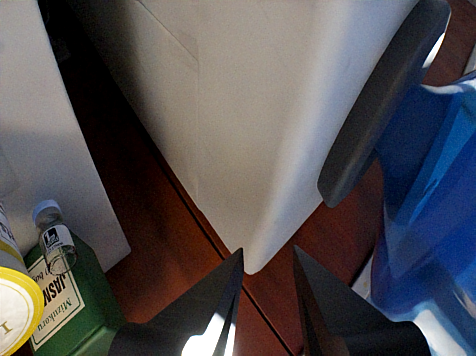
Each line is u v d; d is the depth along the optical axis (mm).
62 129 204
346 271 415
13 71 152
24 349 324
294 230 332
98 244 322
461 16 996
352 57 132
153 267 407
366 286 379
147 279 397
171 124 319
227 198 272
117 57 403
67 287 223
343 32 113
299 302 109
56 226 217
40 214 220
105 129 535
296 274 115
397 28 170
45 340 203
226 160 241
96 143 516
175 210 457
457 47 828
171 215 452
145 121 409
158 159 507
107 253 347
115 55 408
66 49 648
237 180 239
